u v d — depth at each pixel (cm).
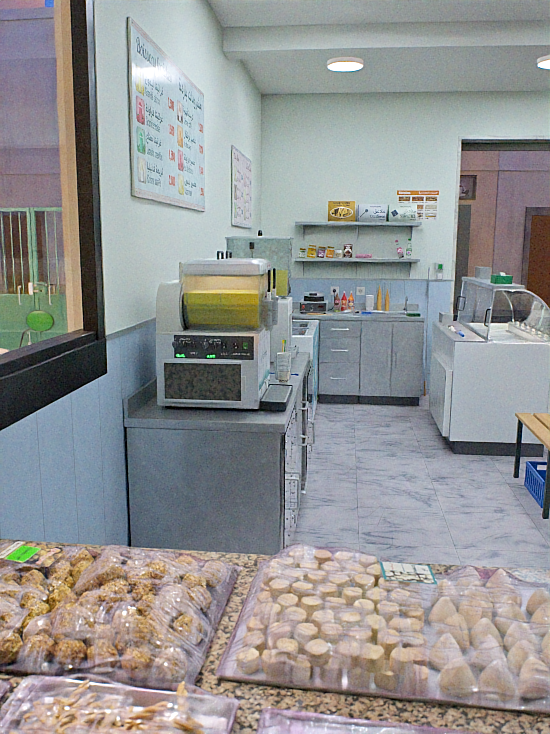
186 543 278.3
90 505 238.0
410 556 334.7
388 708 99.8
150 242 303.2
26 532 189.3
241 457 268.5
